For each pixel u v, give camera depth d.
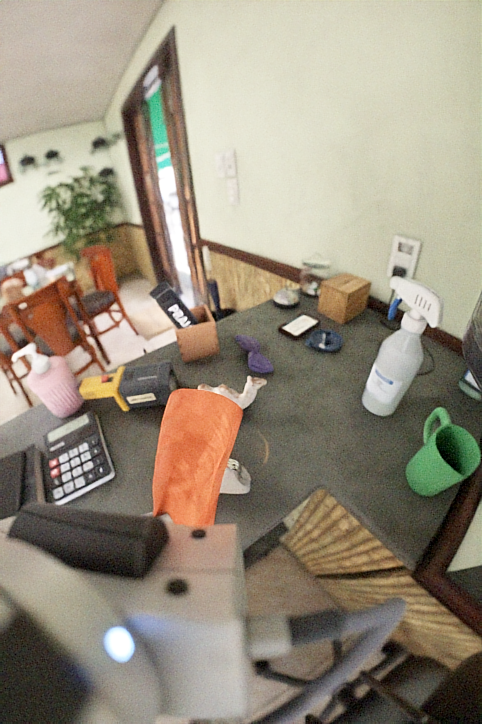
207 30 0.553
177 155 1.395
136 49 0.966
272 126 0.652
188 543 0.068
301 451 0.350
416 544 0.211
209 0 0.441
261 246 1.016
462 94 0.229
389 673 0.174
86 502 0.292
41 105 1.299
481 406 0.351
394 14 0.199
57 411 0.410
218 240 1.290
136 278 3.465
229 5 0.419
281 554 0.793
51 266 1.794
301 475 0.319
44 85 1.018
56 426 0.407
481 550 0.135
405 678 0.149
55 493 0.282
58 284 1.119
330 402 0.419
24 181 2.071
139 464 0.348
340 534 0.354
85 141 2.262
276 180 0.770
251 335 0.603
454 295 0.462
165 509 0.122
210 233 1.328
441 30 0.165
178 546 0.065
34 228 2.451
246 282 1.236
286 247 0.896
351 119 0.451
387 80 0.323
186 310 0.478
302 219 0.768
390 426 0.361
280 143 0.669
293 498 0.293
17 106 1.119
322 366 0.495
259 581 0.712
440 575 0.158
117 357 1.934
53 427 0.405
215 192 1.105
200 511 0.156
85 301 1.762
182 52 0.722
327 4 0.265
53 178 2.284
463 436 0.239
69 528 0.053
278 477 0.321
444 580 0.152
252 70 0.561
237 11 0.423
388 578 0.261
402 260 0.540
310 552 0.574
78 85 1.229
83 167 2.183
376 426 0.366
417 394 0.405
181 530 0.079
